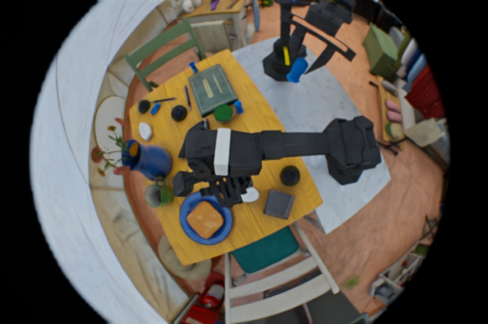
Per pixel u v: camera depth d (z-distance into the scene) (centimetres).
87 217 37.3
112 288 20.7
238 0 73.3
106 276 22.8
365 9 110.2
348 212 59.7
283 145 27.1
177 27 65.0
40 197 6.9
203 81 66.4
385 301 50.1
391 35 88.3
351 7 13.4
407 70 50.1
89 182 86.8
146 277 85.7
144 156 47.2
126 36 108.2
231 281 61.1
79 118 50.3
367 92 126.9
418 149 105.0
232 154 24.8
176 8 70.7
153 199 57.1
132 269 79.4
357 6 115.6
